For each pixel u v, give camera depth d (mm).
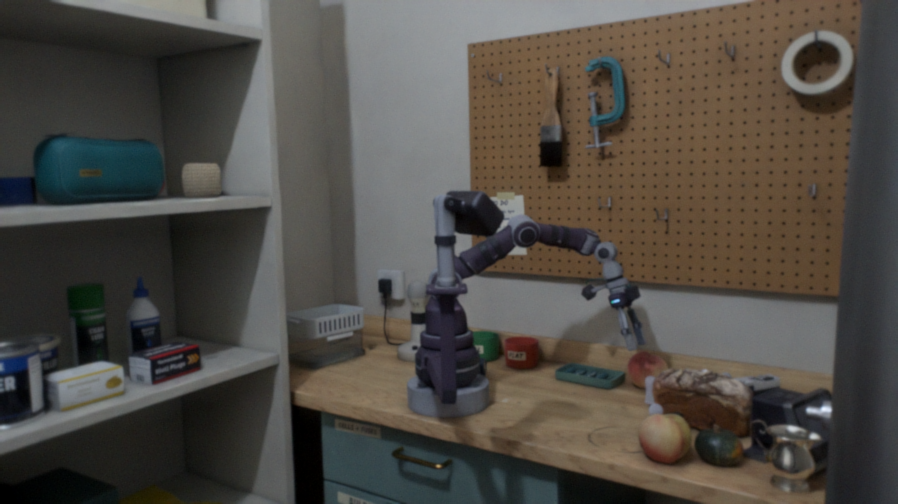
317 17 2054
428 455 1410
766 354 1477
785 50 1376
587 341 1700
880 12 118
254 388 1569
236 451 1628
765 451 1070
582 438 1258
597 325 1681
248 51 1461
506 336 1807
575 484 1314
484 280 1846
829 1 1327
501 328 1833
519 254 1751
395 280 1978
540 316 1765
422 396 1386
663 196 1536
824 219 1370
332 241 2139
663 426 1134
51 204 1307
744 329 1496
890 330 121
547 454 1222
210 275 1613
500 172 1757
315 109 2062
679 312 1568
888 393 123
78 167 1225
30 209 1121
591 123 1562
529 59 1679
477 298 1865
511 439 1261
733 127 1442
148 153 1347
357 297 2107
